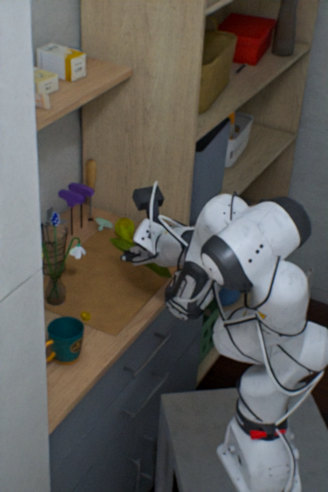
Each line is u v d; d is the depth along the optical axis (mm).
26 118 1286
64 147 2396
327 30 3010
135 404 2180
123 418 2130
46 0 2103
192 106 2195
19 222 1358
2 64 1191
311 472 1838
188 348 2448
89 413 1918
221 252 1404
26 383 1551
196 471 1822
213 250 1411
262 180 3358
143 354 2121
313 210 3397
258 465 1755
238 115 3041
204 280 1644
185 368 2481
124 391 2078
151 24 2139
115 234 2374
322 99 3145
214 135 2671
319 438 1928
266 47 2886
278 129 3211
